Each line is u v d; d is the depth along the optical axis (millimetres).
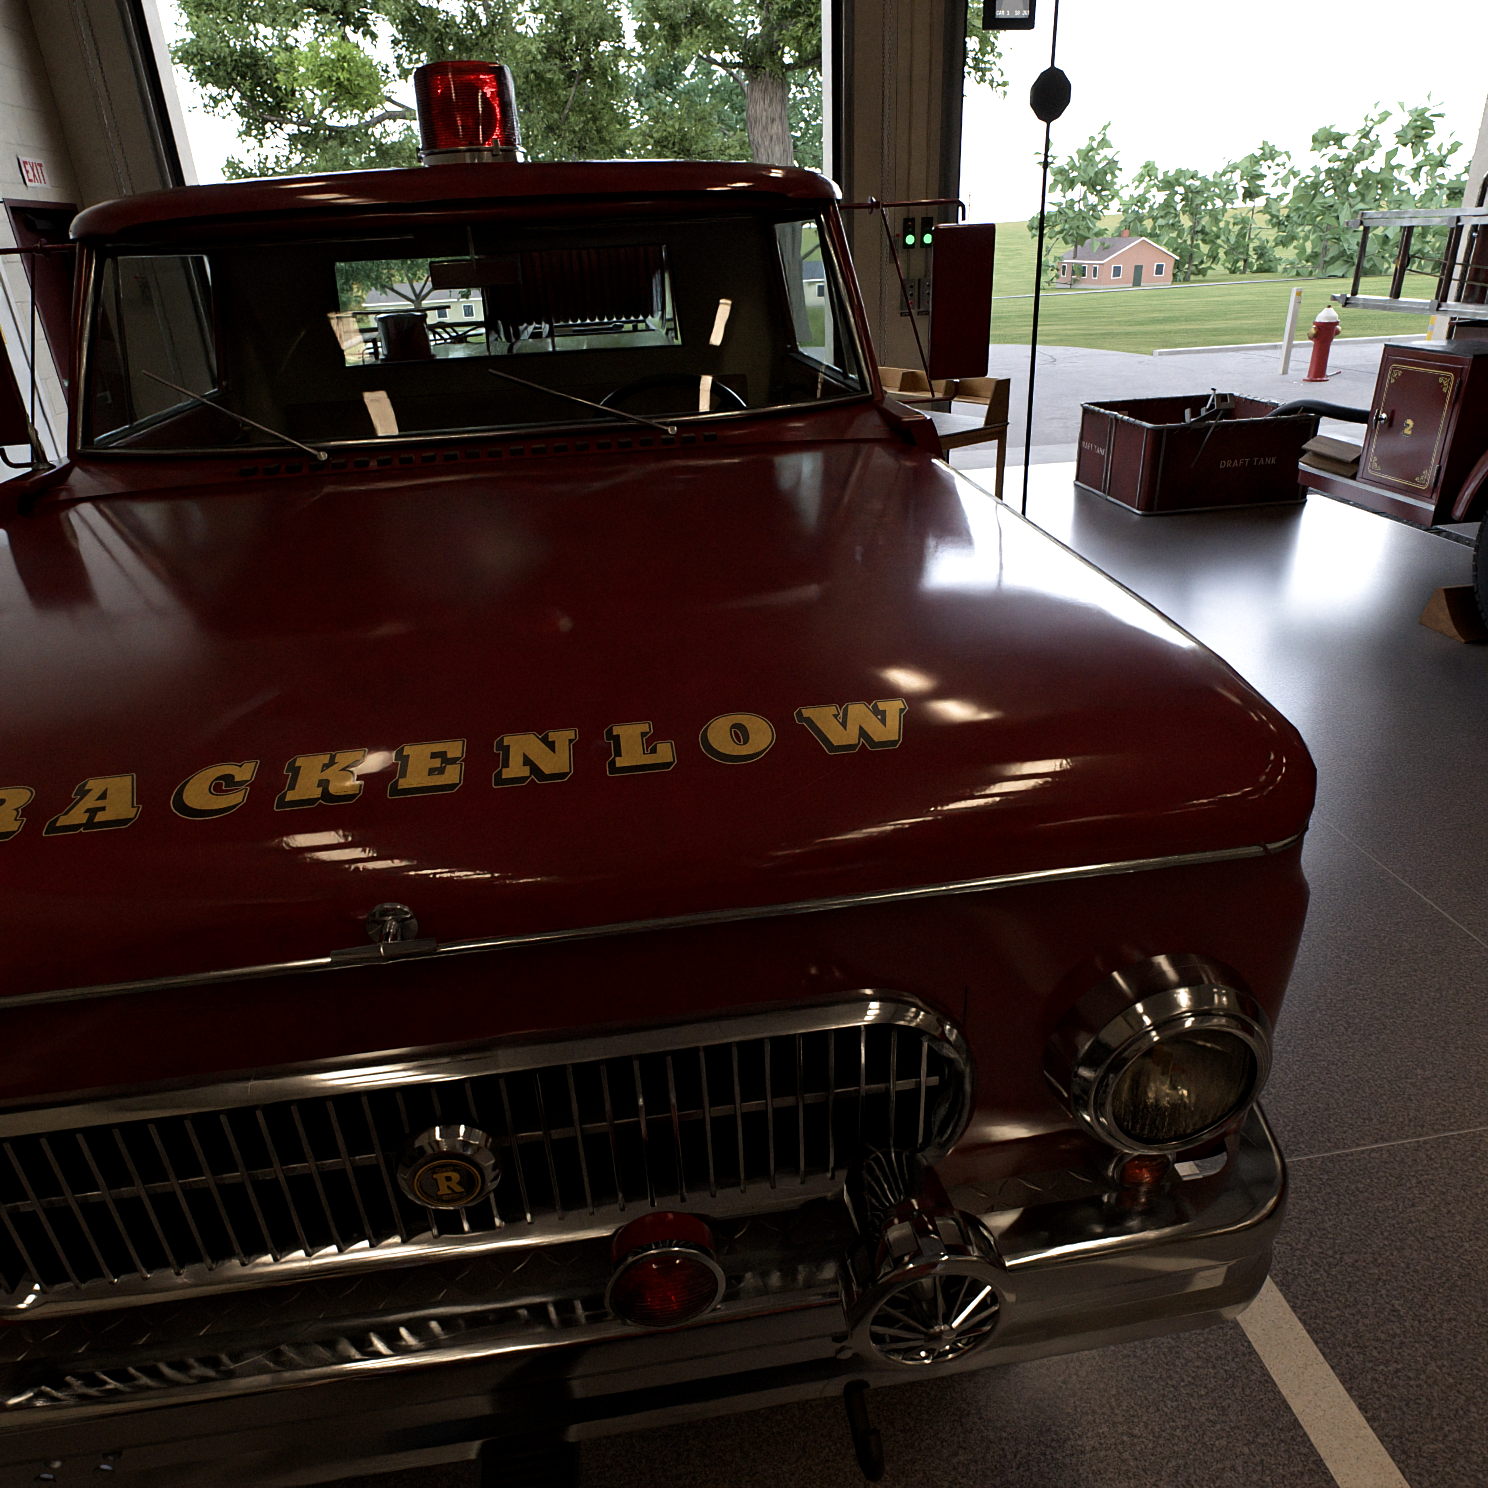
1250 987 1140
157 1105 984
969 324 2593
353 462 2073
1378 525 6271
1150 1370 1736
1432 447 4622
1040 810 1012
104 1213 1083
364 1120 1163
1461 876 2967
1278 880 1099
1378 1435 1623
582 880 963
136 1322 1134
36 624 1367
